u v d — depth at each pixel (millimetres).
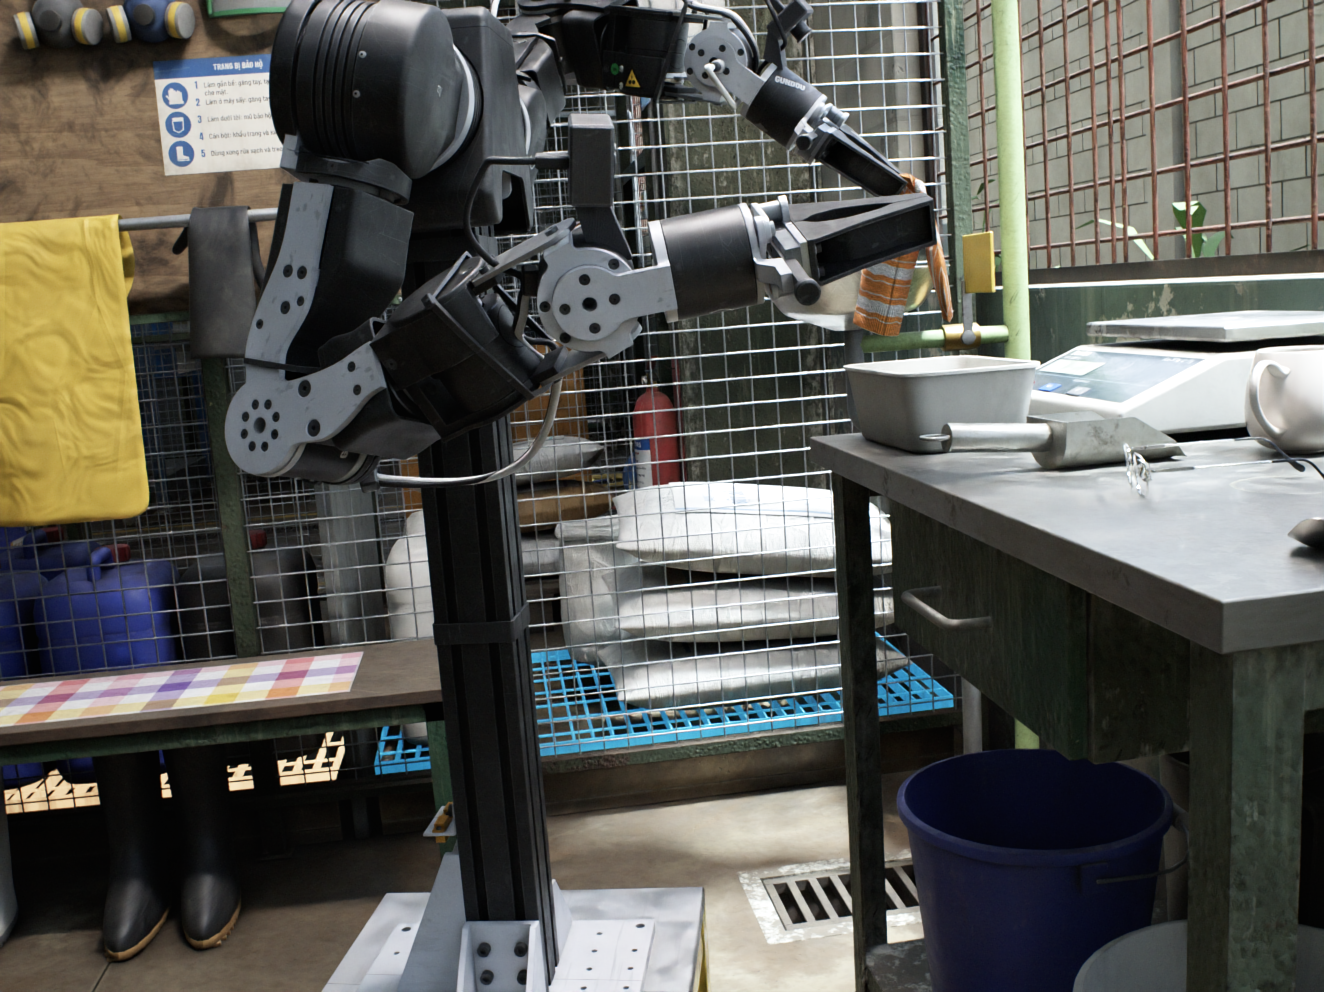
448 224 882
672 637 2633
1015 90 1994
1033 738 2154
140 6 2137
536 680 3023
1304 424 1086
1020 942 1262
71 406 2164
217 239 2159
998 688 1043
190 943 2127
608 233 679
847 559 1481
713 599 2634
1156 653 910
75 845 2469
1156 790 1360
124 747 2041
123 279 2158
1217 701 705
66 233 2134
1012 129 2002
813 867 2275
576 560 3037
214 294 2159
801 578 2699
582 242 681
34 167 2220
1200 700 724
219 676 2253
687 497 2717
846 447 1397
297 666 2284
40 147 2217
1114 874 1242
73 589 2443
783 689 2676
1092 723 912
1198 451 1181
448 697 975
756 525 2620
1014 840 1504
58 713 2088
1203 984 742
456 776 985
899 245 703
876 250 698
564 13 1195
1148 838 1245
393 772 2538
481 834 991
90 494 2189
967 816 1496
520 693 980
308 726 2079
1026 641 976
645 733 2600
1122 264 2082
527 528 4128
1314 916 1324
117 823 2196
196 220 2159
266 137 2269
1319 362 1081
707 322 3753
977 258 1943
